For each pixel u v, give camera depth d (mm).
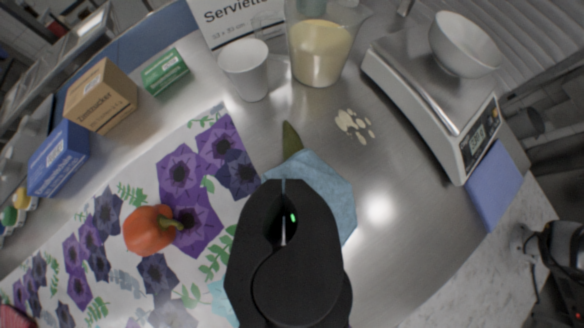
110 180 288
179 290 236
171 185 279
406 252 236
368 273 233
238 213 264
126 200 276
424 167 266
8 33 657
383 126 286
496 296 245
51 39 942
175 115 312
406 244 239
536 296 225
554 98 679
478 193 236
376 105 296
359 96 301
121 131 316
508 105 1051
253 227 109
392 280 227
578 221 501
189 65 343
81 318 215
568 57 493
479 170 246
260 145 287
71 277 238
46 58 450
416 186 259
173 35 441
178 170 284
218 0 216
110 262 248
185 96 321
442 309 258
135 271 244
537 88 764
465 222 236
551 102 708
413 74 220
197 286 238
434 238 236
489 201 231
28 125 367
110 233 262
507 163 245
